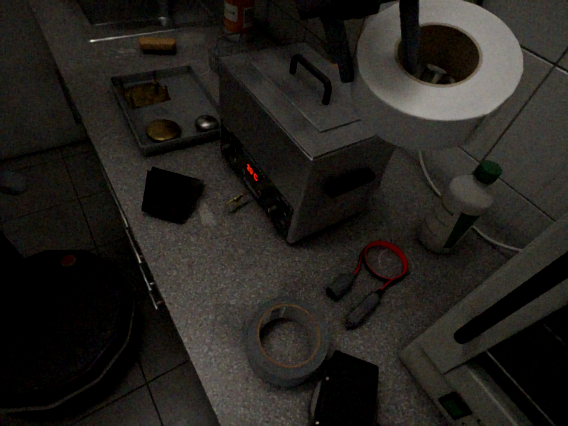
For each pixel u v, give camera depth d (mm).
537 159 589
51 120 1829
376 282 586
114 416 1191
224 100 615
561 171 565
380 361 504
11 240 1558
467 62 359
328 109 512
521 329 299
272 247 606
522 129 592
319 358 453
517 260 279
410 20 299
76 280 1207
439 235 607
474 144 674
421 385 483
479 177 525
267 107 503
